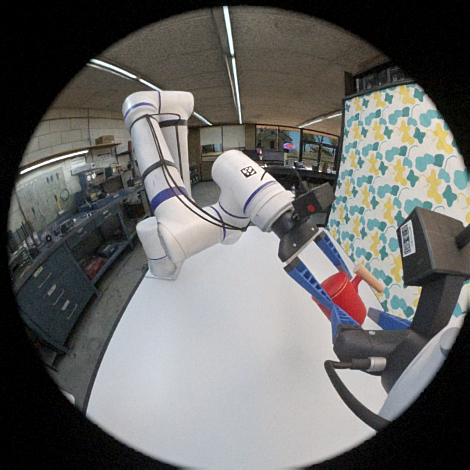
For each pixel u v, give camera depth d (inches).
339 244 38.57
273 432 7.54
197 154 233.00
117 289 56.27
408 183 14.08
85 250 62.15
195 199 167.07
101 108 47.11
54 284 25.90
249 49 29.70
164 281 28.15
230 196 12.15
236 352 17.25
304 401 10.56
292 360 15.75
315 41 17.87
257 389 12.73
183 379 13.33
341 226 37.43
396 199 17.53
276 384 13.12
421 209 1.98
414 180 12.64
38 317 14.52
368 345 2.65
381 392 7.72
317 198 7.16
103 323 39.90
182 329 19.84
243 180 10.78
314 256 34.61
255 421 9.03
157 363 14.58
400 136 12.64
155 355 15.54
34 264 16.69
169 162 12.23
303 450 4.55
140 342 16.74
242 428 8.25
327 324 19.74
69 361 19.66
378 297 21.61
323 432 6.13
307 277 9.57
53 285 25.32
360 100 18.34
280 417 9.21
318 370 13.86
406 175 14.13
